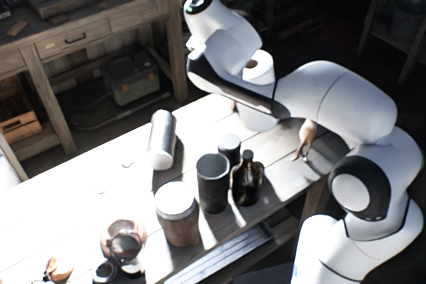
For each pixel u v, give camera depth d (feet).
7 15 6.844
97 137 8.900
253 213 4.332
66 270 3.913
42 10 6.604
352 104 2.247
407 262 6.795
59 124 7.932
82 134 8.972
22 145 7.879
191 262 4.039
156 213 3.838
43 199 4.524
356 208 2.228
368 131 2.233
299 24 11.286
